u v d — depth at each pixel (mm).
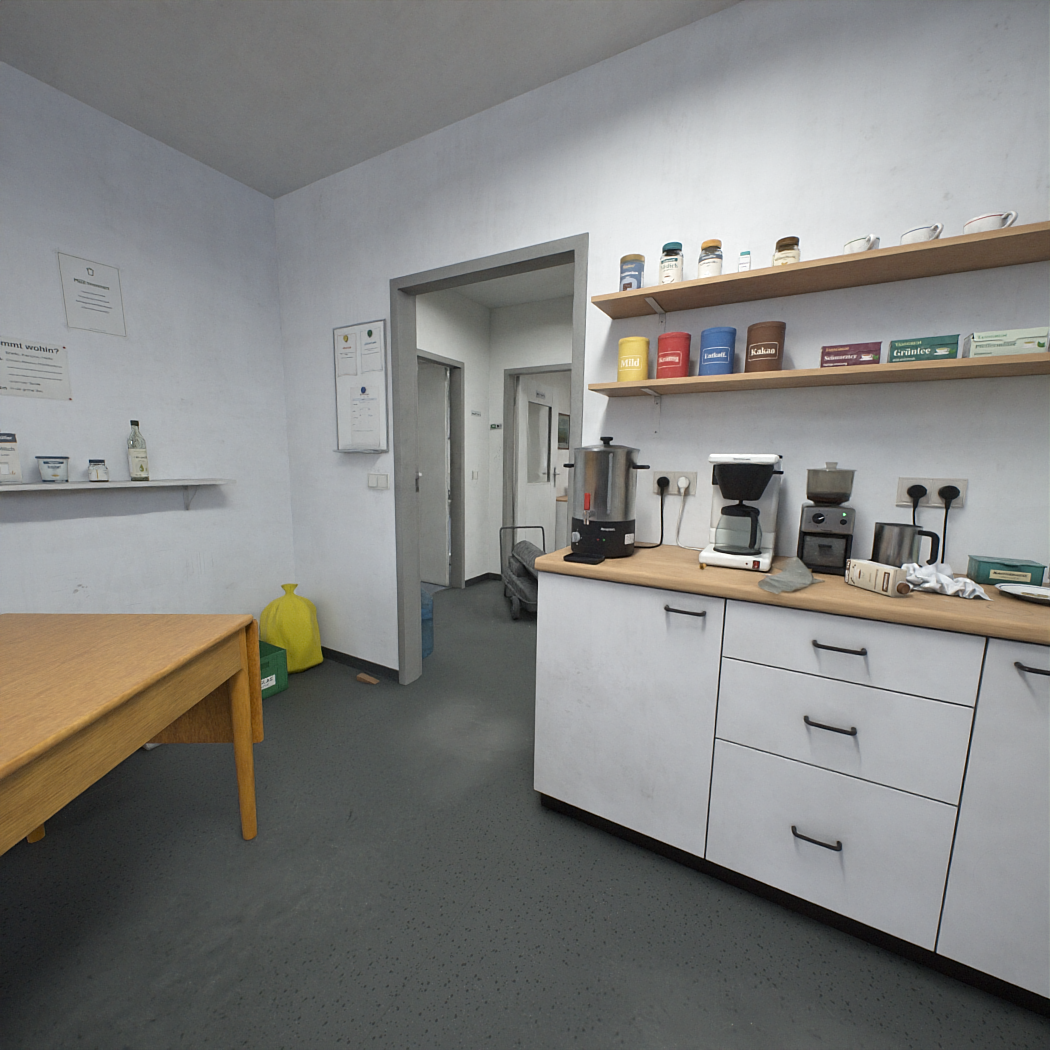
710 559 1370
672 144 1575
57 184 1849
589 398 1824
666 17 1490
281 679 2399
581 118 1713
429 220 2094
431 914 1248
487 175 1927
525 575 3801
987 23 1187
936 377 1272
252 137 2085
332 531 2671
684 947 1174
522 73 1715
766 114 1437
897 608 1018
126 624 1328
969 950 1039
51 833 1491
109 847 1442
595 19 1501
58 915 1227
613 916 1251
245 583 2633
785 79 1404
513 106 1837
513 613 3601
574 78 1709
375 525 2493
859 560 1177
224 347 2432
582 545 1487
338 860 1410
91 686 972
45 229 1832
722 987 1085
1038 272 1195
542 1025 1007
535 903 1284
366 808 1621
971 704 988
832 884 1161
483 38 1575
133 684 983
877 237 1236
